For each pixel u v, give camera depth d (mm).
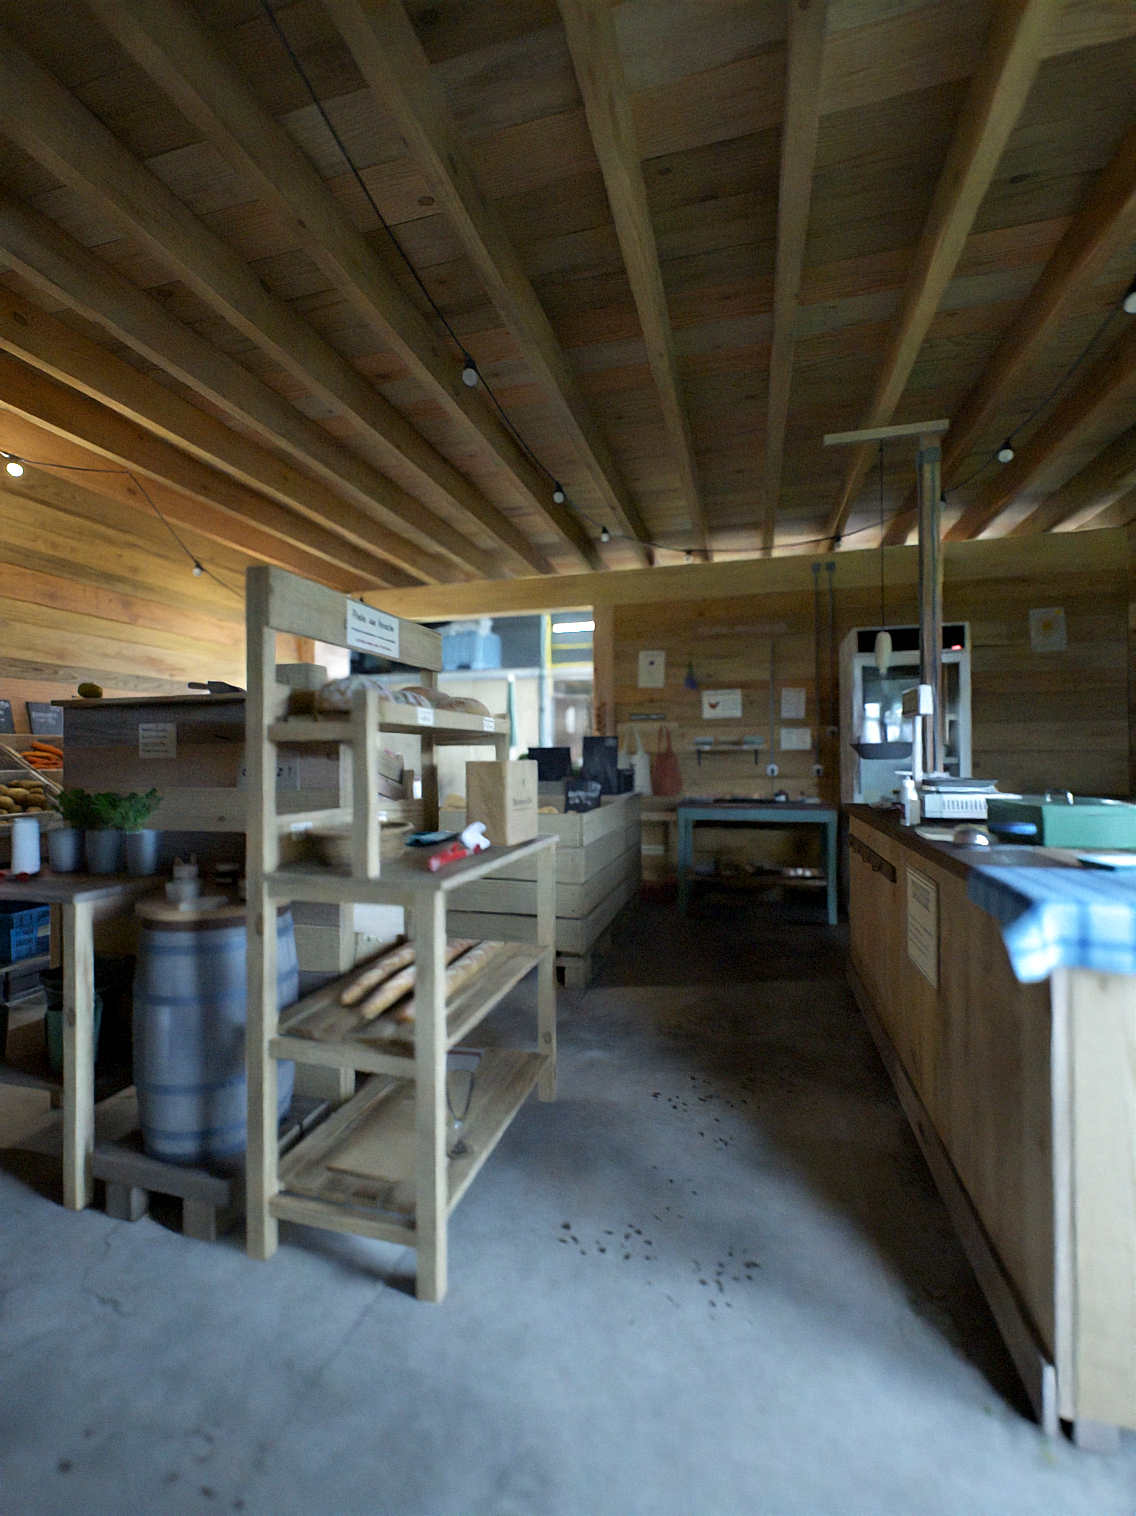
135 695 4482
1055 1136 1056
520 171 1919
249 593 1463
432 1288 1331
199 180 1942
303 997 1899
